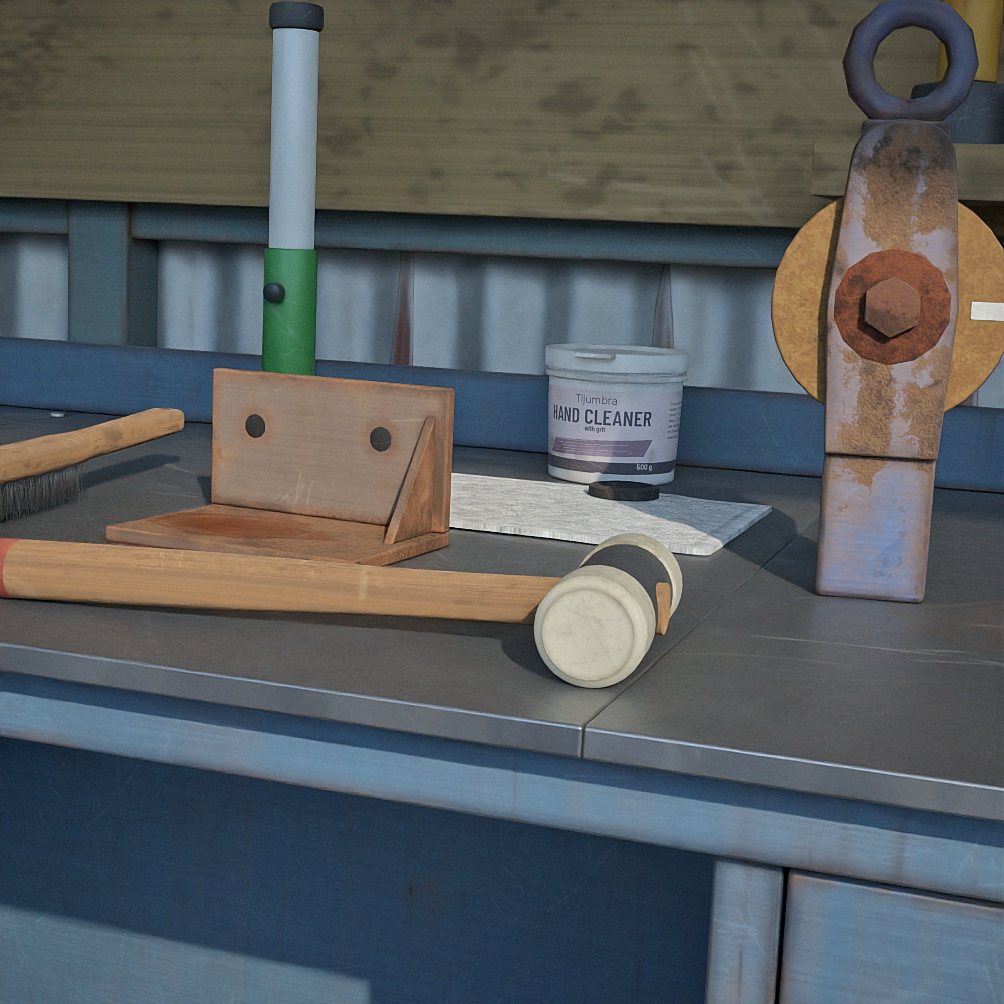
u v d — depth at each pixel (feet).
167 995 4.777
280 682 1.977
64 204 4.687
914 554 2.563
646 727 1.856
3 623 2.201
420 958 4.479
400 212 4.202
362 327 4.630
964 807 1.717
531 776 1.986
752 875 1.943
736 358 4.267
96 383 4.621
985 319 2.502
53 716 2.211
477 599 2.150
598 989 4.312
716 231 4.069
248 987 4.679
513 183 4.086
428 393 2.836
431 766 2.030
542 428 4.193
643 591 2.029
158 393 4.558
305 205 3.792
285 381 2.959
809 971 1.935
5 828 4.895
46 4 4.464
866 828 1.856
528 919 4.354
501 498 3.341
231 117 4.322
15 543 2.324
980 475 3.843
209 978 4.720
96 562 2.272
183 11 4.329
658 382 3.654
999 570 2.891
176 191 4.405
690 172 3.934
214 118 4.339
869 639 2.328
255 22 4.264
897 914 1.890
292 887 4.587
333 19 4.190
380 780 2.056
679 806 1.928
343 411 2.914
